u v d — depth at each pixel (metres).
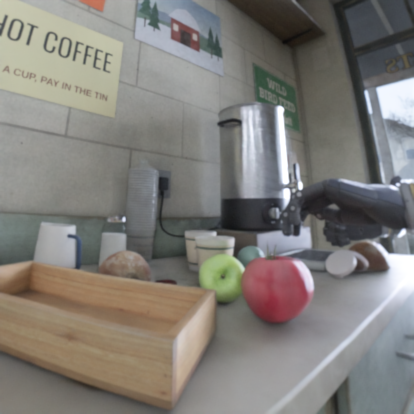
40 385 0.197
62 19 0.789
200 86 1.118
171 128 0.963
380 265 0.569
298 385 0.207
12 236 0.558
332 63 1.605
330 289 0.466
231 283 0.402
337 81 1.556
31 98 0.680
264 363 0.241
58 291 0.379
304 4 1.854
